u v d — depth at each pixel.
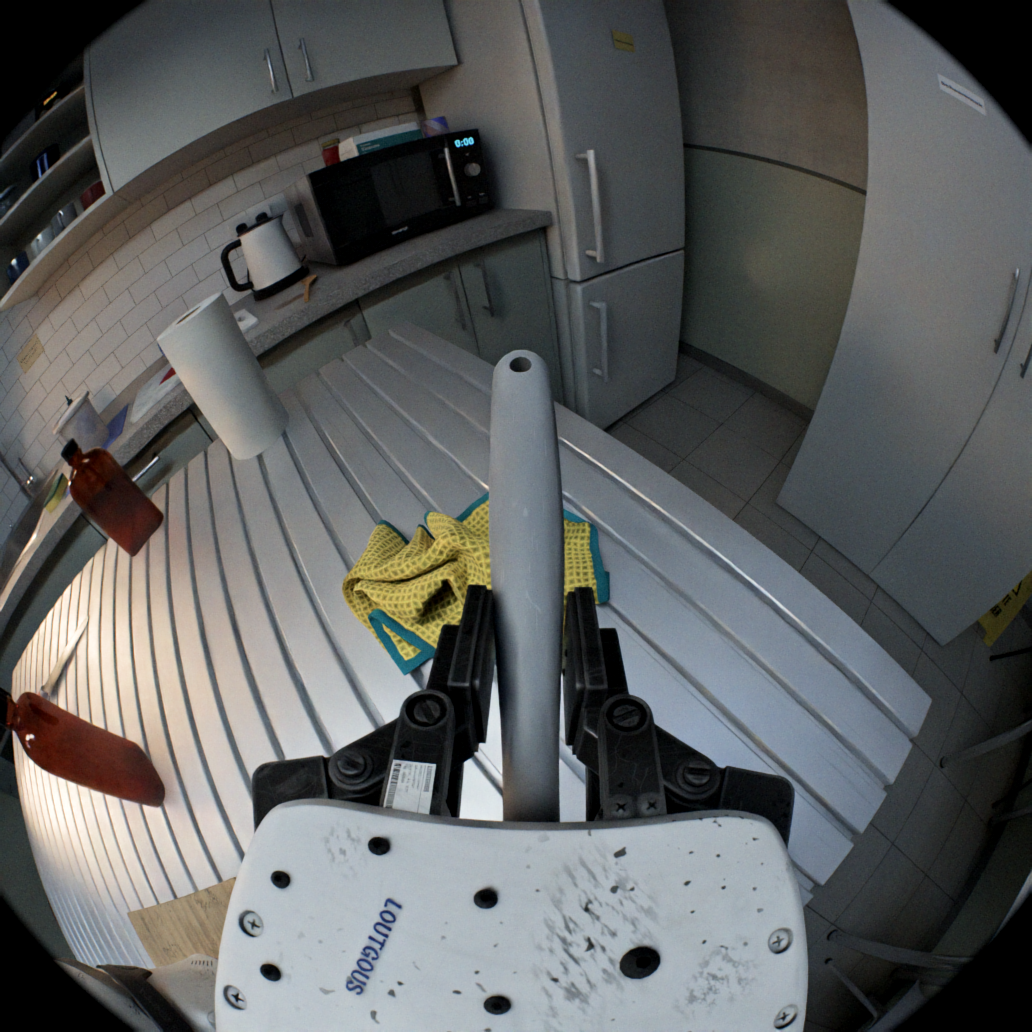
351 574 0.308
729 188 1.091
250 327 0.711
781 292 1.253
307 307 0.704
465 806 0.233
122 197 0.402
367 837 0.050
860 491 0.940
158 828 0.204
